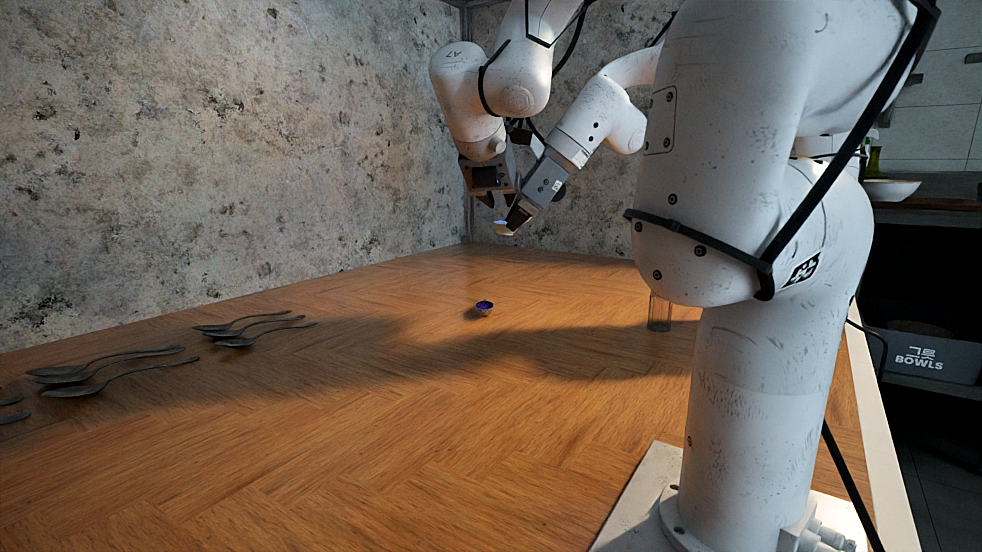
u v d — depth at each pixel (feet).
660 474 1.561
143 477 1.640
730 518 1.172
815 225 0.908
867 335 5.528
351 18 4.316
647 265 0.985
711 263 0.863
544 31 1.849
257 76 3.680
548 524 1.421
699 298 0.915
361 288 4.013
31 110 2.658
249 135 3.691
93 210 2.949
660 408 2.074
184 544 1.354
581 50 4.914
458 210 6.022
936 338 5.177
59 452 1.782
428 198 5.518
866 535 1.310
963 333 5.731
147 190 3.174
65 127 2.787
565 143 2.354
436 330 3.026
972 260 6.279
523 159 5.573
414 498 1.532
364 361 2.569
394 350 2.714
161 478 1.634
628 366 2.492
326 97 4.212
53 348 2.767
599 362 2.542
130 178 3.086
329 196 4.380
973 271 6.177
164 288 3.340
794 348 1.033
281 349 2.736
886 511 1.480
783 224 0.855
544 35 1.838
